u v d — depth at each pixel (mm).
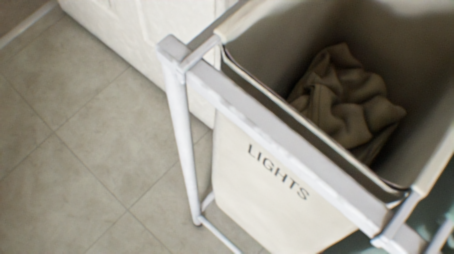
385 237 278
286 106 328
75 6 1213
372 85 615
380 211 293
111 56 1268
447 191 330
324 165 307
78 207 1064
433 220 317
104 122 1171
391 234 279
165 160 1128
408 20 540
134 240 1034
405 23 547
